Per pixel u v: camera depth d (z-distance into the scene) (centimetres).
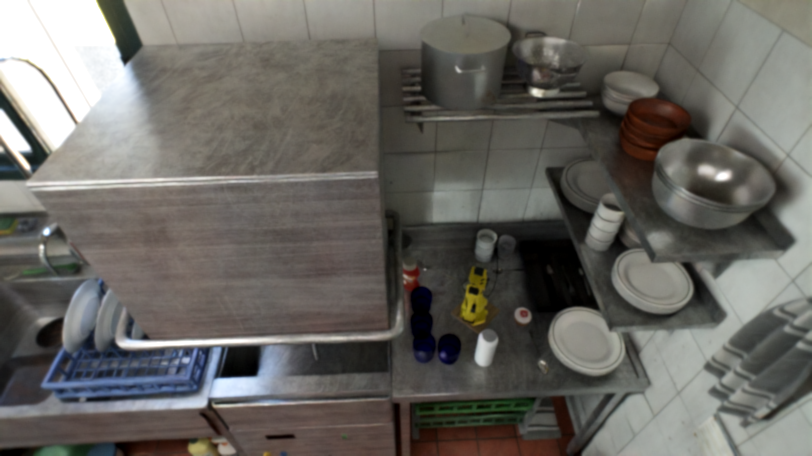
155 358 170.2
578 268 198.4
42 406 159.2
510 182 183.5
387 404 165.0
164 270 103.2
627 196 116.1
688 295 125.3
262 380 164.0
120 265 101.3
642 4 134.6
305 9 132.0
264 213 91.6
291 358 198.3
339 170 85.5
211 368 168.4
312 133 94.2
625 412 180.4
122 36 136.0
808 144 97.3
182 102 103.7
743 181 107.9
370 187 87.8
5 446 177.0
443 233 199.6
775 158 105.6
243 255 100.6
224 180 85.0
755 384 104.8
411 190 184.5
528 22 137.2
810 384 99.2
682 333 142.4
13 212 182.9
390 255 198.4
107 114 100.5
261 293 111.0
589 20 137.4
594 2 133.7
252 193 87.6
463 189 185.2
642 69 149.8
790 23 100.9
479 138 167.3
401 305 119.6
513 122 162.9
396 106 156.5
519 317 176.9
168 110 101.4
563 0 132.9
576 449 218.5
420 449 228.5
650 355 161.0
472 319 172.1
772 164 106.5
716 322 124.8
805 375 92.7
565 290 187.1
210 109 101.4
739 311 118.4
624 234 143.0
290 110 100.7
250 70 114.3
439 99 124.9
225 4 129.9
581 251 143.5
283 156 88.8
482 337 156.4
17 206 182.0
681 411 144.5
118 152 90.4
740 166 108.2
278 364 196.4
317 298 113.5
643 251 136.8
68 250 192.8
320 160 87.8
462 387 160.2
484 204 191.8
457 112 159.0
